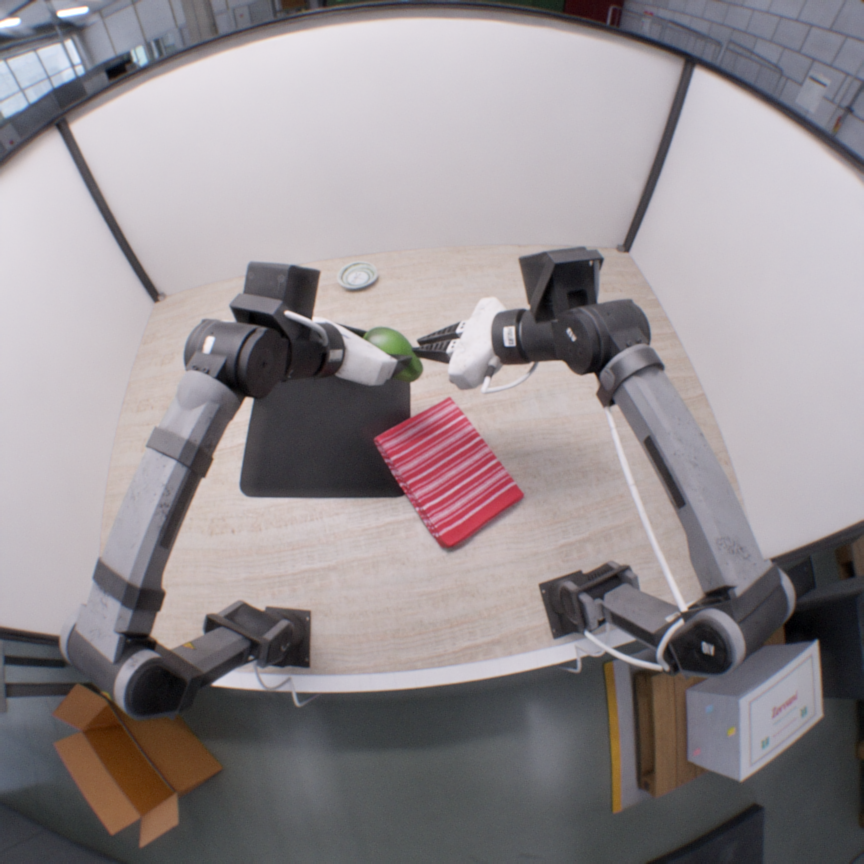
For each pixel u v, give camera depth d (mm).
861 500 331
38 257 432
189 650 312
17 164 300
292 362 367
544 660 558
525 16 408
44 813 612
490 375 421
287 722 1083
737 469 678
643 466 700
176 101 461
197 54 384
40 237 424
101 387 691
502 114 631
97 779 583
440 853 829
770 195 418
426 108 612
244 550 638
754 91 317
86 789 524
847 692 609
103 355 697
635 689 1100
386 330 536
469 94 585
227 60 420
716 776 850
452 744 1061
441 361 498
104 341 699
